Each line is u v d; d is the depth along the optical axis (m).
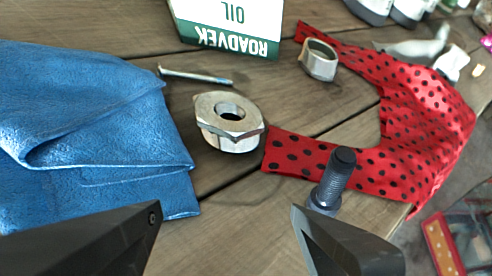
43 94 0.143
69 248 0.056
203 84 0.216
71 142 0.142
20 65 0.140
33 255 0.052
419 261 1.325
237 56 0.250
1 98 0.131
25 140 0.128
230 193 0.185
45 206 0.129
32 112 0.136
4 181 0.123
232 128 0.183
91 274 0.062
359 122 0.301
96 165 0.143
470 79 0.586
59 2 0.185
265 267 0.174
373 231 0.237
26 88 0.139
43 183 0.131
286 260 0.184
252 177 0.200
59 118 0.141
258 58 0.264
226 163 0.194
